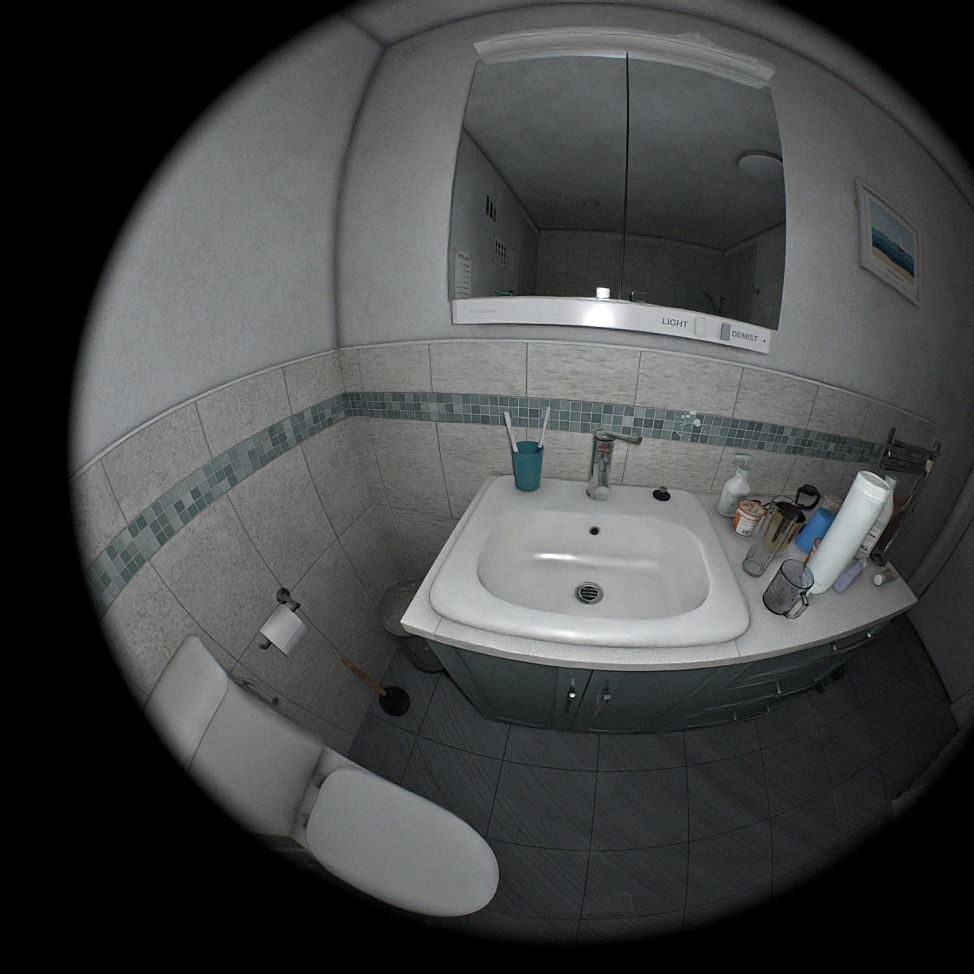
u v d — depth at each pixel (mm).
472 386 659
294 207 318
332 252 509
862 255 368
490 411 683
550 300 445
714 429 644
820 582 335
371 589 838
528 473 619
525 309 455
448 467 770
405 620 344
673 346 582
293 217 332
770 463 665
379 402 702
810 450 633
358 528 795
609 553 620
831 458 633
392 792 241
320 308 539
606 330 584
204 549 244
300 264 421
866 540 414
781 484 688
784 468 666
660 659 319
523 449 663
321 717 424
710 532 534
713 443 660
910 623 732
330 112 208
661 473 711
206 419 264
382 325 613
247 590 340
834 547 317
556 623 352
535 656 325
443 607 356
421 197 461
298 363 505
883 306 417
